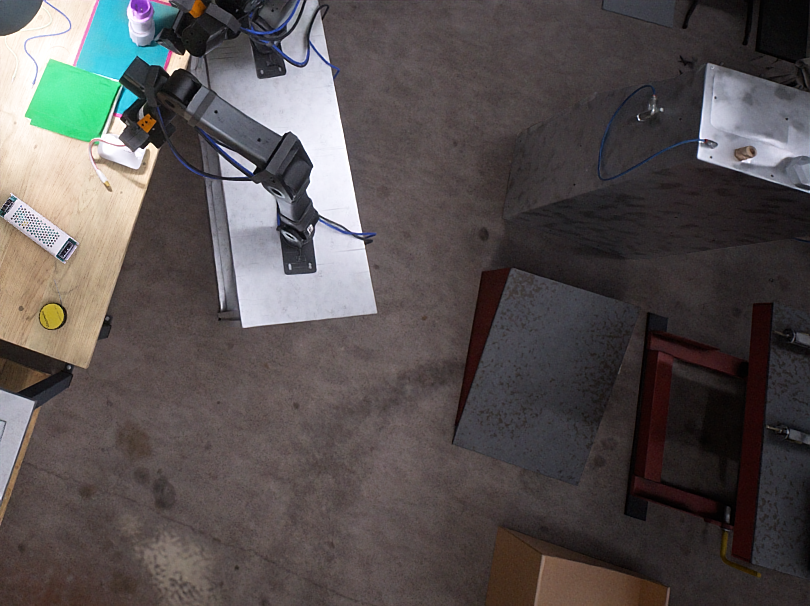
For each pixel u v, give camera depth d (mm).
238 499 1934
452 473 1945
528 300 1924
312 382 2023
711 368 1988
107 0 1536
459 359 2035
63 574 1886
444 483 1938
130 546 1904
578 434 1920
